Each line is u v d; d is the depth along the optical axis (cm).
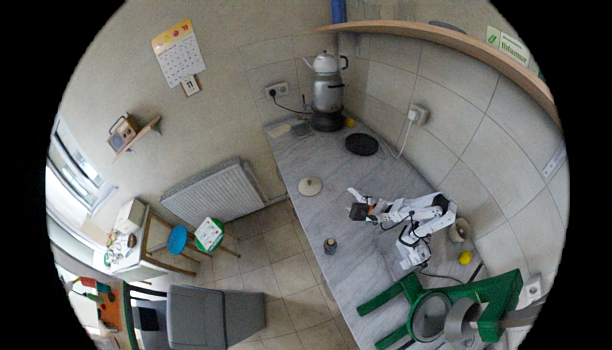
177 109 58.9
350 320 31.4
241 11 34.1
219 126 80.8
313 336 84.9
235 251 135.2
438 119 38.6
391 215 31.8
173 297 40.0
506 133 14.7
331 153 70.8
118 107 31.4
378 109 67.7
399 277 35.0
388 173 60.2
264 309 101.2
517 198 14.7
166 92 48.0
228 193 110.9
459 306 10.3
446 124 36.2
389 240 42.3
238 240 140.6
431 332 14.8
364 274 39.0
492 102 15.5
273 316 97.3
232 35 43.5
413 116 43.3
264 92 77.1
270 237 141.7
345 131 81.2
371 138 73.2
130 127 39.8
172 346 23.6
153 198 89.2
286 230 144.7
